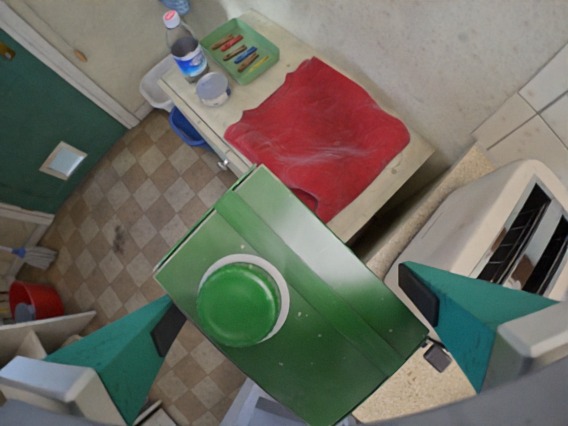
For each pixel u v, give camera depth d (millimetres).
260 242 93
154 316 83
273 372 90
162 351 80
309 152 583
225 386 1277
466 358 60
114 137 1507
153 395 1292
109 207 1485
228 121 642
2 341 791
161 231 1432
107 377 54
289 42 667
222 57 672
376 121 552
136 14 1007
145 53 1226
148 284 1392
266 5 643
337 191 530
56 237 1493
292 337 91
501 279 249
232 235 94
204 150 1483
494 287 68
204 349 1315
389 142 538
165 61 1312
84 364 55
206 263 93
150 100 1266
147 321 80
